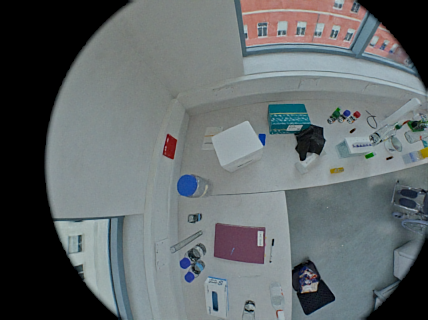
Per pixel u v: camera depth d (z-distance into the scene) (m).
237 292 0.426
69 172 0.142
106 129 0.263
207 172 0.693
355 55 0.530
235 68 0.537
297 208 1.297
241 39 0.551
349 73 0.483
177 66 0.470
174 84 0.579
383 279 0.633
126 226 0.385
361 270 0.808
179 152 0.740
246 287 0.432
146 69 0.409
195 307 0.404
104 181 0.252
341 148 0.595
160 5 0.180
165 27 0.269
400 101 0.543
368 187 1.163
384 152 0.517
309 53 0.607
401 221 0.840
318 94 0.706
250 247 0.493
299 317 0.750
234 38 0.375
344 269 0.886
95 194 0.214
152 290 0.271
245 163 0.605
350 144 0.480
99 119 0.233
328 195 1.269
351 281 0.791
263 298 0.395
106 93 0.241
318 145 0.551
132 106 0.369
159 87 0.528
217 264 0.499
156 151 0.501
